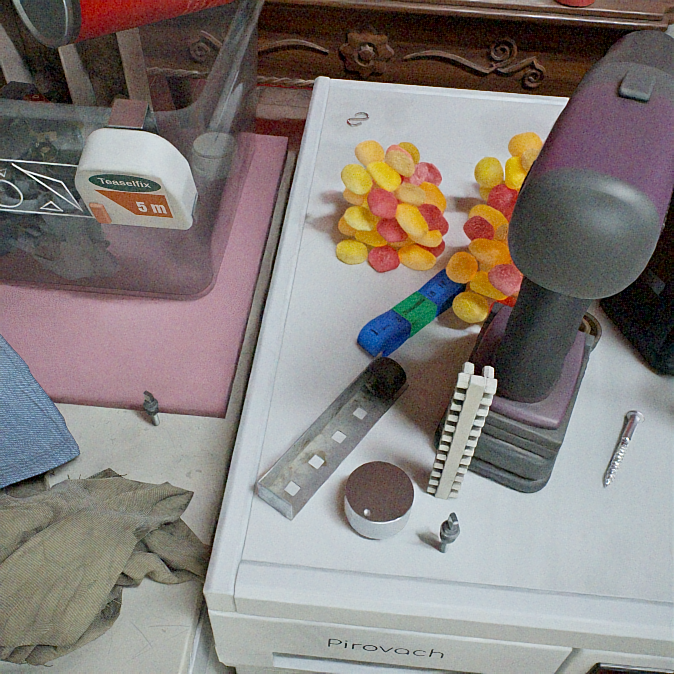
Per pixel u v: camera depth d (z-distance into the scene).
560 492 0.420
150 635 0.420
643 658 0.386
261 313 0.609
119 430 0.519
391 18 1.030
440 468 0.391
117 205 0.447
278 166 0.724
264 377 0.468
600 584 0.382
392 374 0.446
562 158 0.257
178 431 0.520
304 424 0.446
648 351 0.484
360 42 1.051
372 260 0.546
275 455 0.430
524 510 0.411
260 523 0.399
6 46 0.587
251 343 0.582
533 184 0.259
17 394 0.512
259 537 0.393
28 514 0.410
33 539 0.401
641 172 0.250
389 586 0.374
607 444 0.445
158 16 0.476
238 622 0.398
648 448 0.444
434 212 0.535
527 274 0.284
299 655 0.458
